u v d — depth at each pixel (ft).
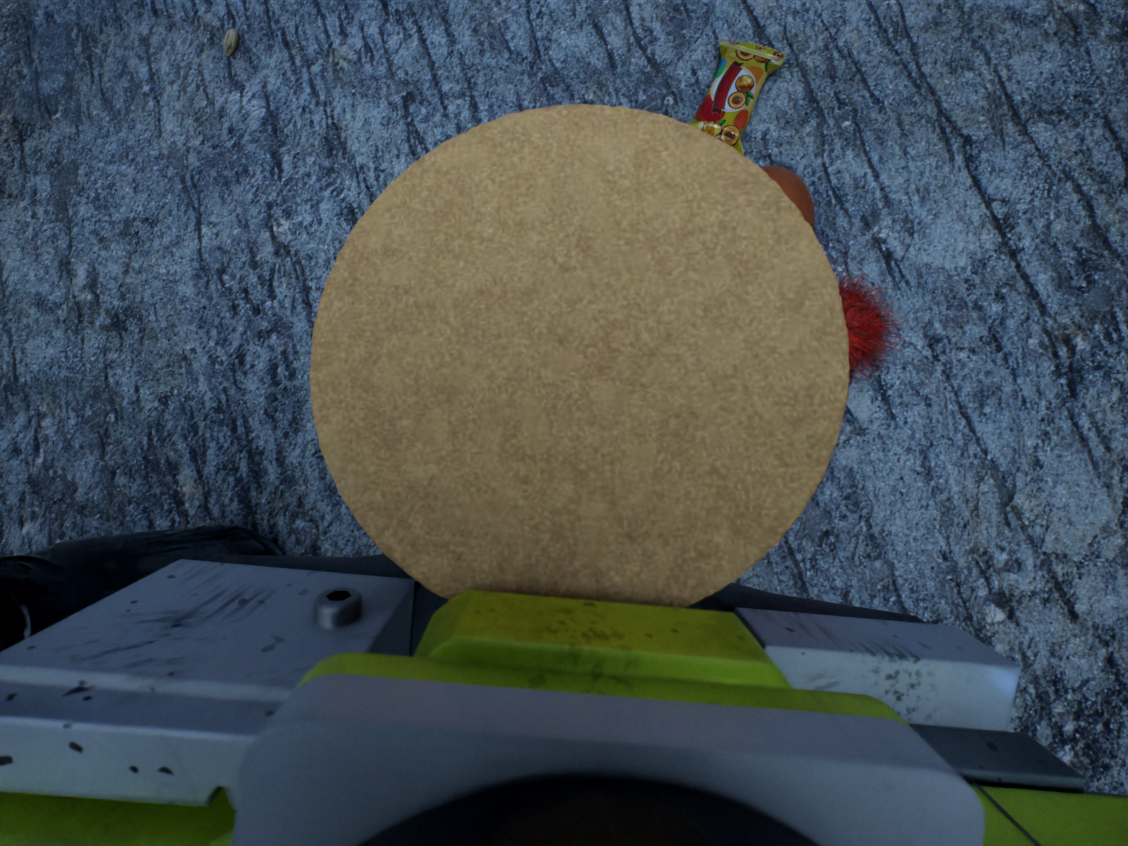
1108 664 0.789
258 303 1.022
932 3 0.968
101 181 1.101
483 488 0.191
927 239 0.907
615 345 0.193
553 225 0.203
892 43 0.965
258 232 1.045
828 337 0.186
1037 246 0.886
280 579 0.241
